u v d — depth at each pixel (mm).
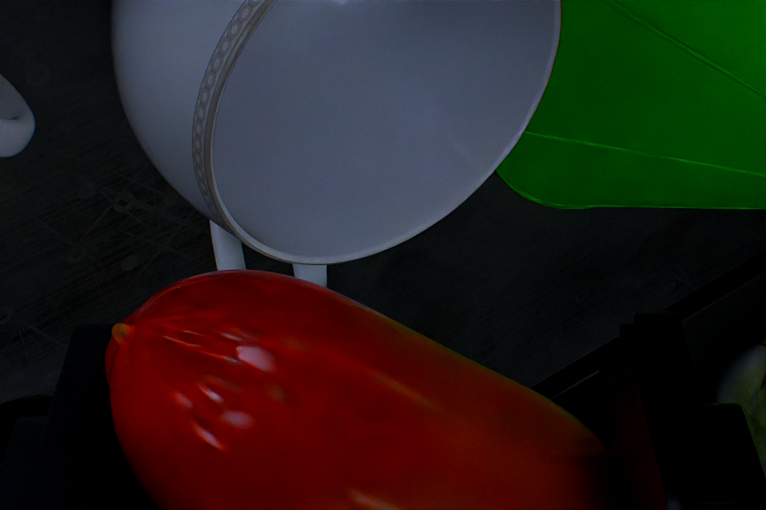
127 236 391
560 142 434
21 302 384
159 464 173
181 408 170
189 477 172
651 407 179
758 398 2019
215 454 170
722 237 561
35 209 368
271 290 180
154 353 172
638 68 408
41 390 408
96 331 193
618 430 200
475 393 193
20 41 336
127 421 174
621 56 408
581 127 426
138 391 172
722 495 163
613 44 408
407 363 185
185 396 170
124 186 380
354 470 176
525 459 192
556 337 539
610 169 436
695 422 174
